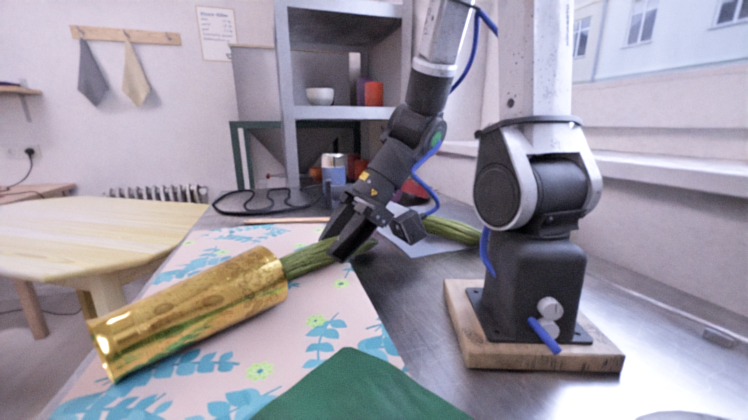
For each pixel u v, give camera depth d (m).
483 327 0.285
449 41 0.376
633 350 0.288
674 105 0.487
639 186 0.443
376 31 1.289
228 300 0.288
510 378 0.256
